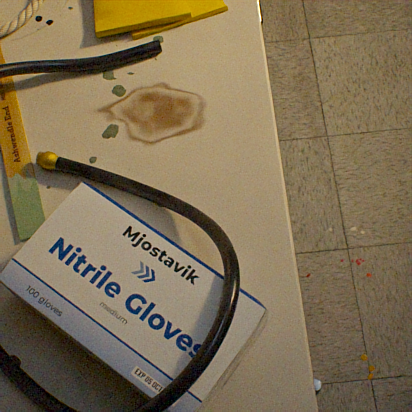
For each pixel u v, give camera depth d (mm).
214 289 605
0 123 752
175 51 787
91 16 811
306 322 1570
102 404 633
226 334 569
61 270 616
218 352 582
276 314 662
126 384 640
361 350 1541
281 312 662
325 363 1532
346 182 1707
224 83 768
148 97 763
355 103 1796
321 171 1721
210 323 592
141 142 741
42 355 653
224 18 804
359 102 1797
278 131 1770
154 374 577
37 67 755
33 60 789
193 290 605
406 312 1572
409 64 1839
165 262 616
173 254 619
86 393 638
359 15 1908
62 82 775
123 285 609
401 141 1747
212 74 773
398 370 1521
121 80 774
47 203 716
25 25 809
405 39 1872
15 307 673
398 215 1667
